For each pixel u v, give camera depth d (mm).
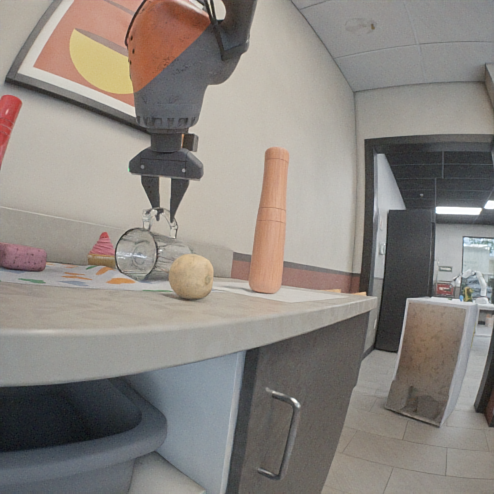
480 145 1556
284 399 289
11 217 426
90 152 574
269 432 304
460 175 3435
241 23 280
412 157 3366
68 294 196
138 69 293
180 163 406
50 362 102
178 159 402
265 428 295
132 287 311
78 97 504
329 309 363
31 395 384
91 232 577
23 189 457
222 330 196
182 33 263
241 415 275
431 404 1352
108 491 208
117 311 172
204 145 863
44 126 472
